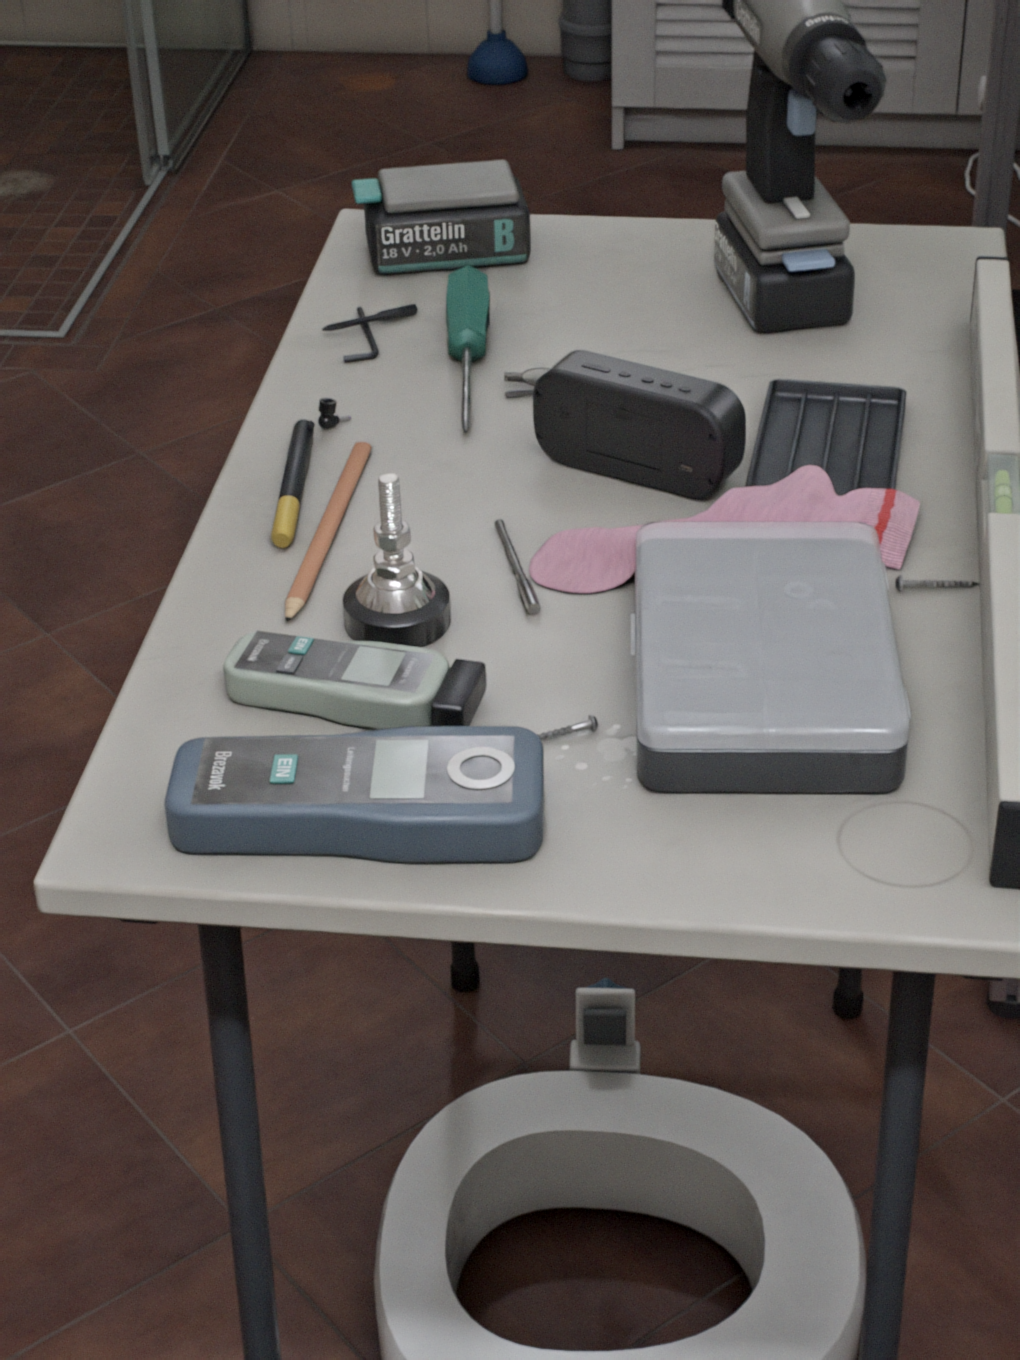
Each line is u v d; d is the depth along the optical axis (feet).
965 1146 6.587
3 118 13.281
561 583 4.333
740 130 12.603
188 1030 7.058
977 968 3.522
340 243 5.619
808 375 5.000
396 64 13.767
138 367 10.655
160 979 7.249
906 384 4.955
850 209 11.889
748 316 5.168
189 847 3.698
